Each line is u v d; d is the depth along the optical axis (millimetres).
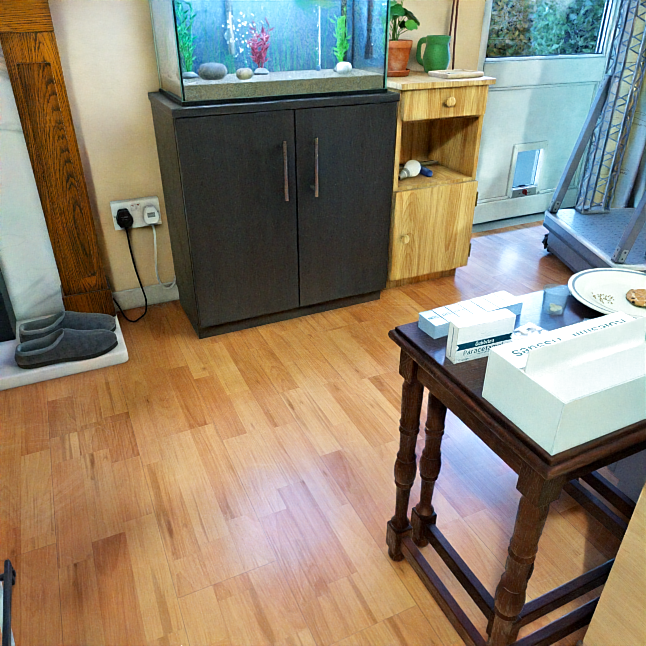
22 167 1623
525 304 907
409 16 1811
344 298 1960
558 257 2256
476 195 2001
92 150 1701
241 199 1596
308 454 1331
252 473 1277
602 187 2565
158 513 1177
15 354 1557
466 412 751
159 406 1490
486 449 1345
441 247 2044
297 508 1189
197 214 1561
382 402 1505
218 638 944
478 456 1324
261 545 1107
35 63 1440
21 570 1057
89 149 1696
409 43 1795
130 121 1710
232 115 1480
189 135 1457
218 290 1694
